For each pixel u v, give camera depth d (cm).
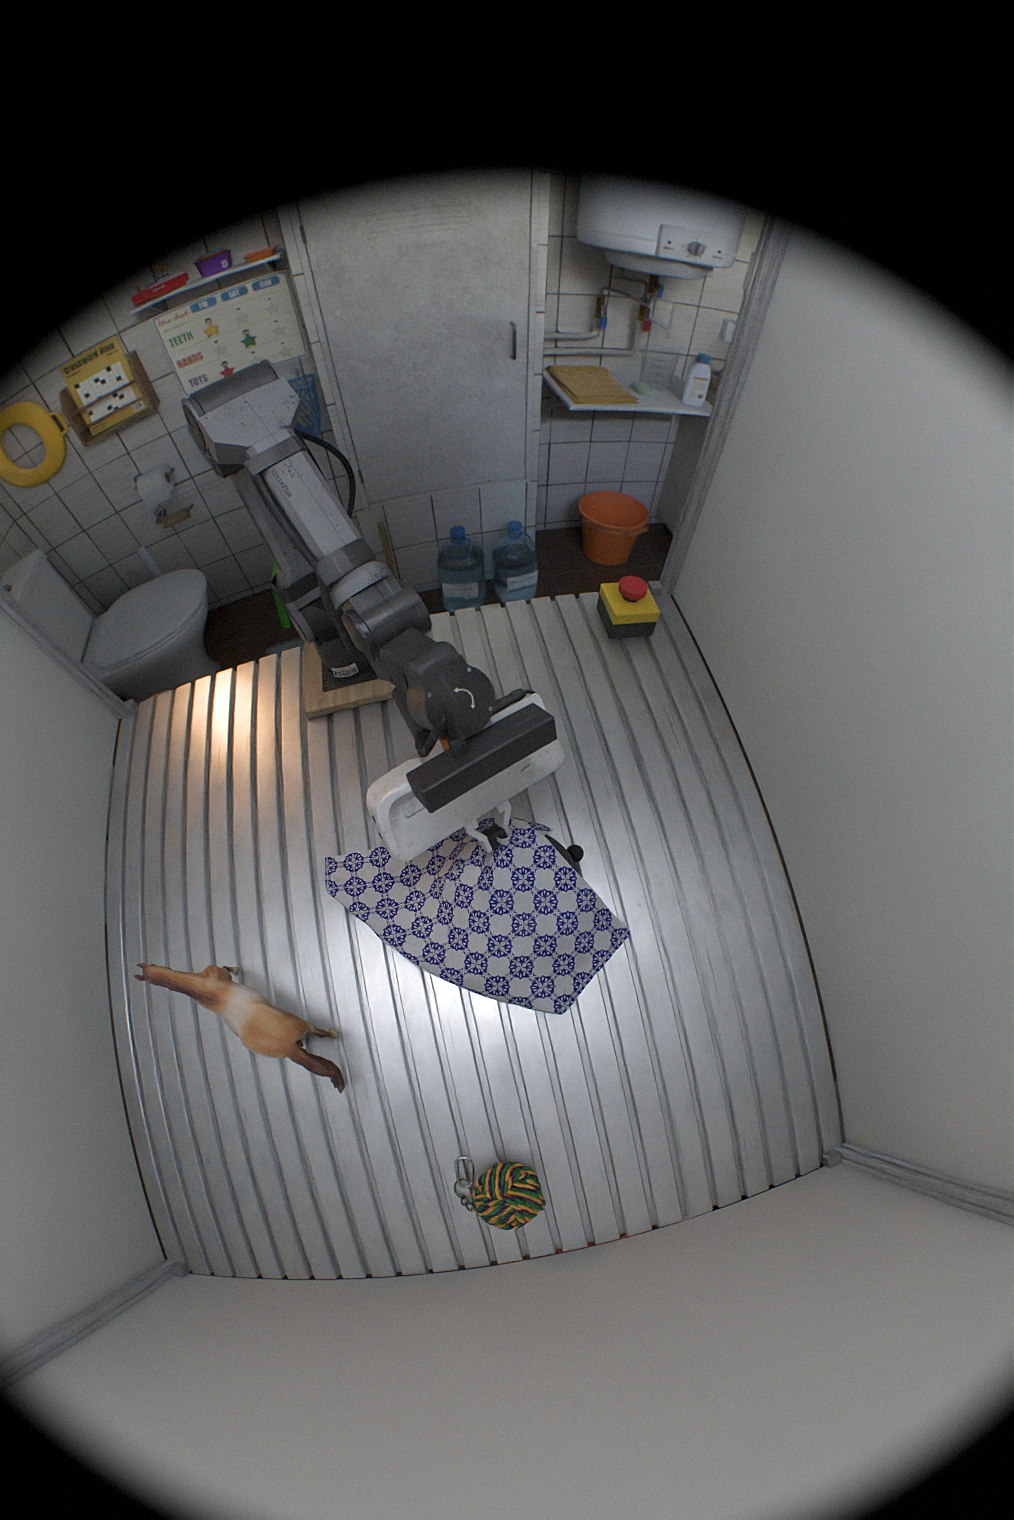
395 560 157.2
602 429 137.1
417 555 157.4
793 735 52.7
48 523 100.2
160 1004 56.3
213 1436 18.4
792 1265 33.8
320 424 111.1
